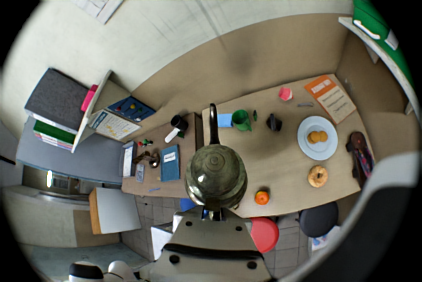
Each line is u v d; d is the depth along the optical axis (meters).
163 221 1.526
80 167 0.714
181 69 0.493
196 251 0.055
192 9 0.249
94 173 0.827
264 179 0.490
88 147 0.824
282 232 0.845
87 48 0.263
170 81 0.552
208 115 0.744
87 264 0.114
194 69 0.500
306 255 0.612
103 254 1.142
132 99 0.606
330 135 0.374
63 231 0.863
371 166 0.187
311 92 0.465
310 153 0.405
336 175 0.325
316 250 0.572
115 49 0.324
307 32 0.269
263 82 0.582
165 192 0.729
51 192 1.444
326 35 0.242
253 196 0.489
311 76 0.492
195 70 0.506
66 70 0.294
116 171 1.048
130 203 1.831
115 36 0.274
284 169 0.459
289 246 0.749
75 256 0.688
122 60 0.383
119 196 1.722
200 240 0.070
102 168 0.915
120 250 1.491
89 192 2.406
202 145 0.817
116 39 0.287
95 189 1.402
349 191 0.267
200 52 0.419
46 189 1.334
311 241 0.570
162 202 1.636
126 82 0.502
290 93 0.477
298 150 0.449
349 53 0.232
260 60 0.452
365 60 0.156
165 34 0.325
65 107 0.331
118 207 1.578
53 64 0.220
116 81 0.478
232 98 0.712
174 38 0.347
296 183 0.415
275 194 0.446
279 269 0.678
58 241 0.660
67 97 0.337
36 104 0.183
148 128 0.976
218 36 0.354
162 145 0.867
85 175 0.740
